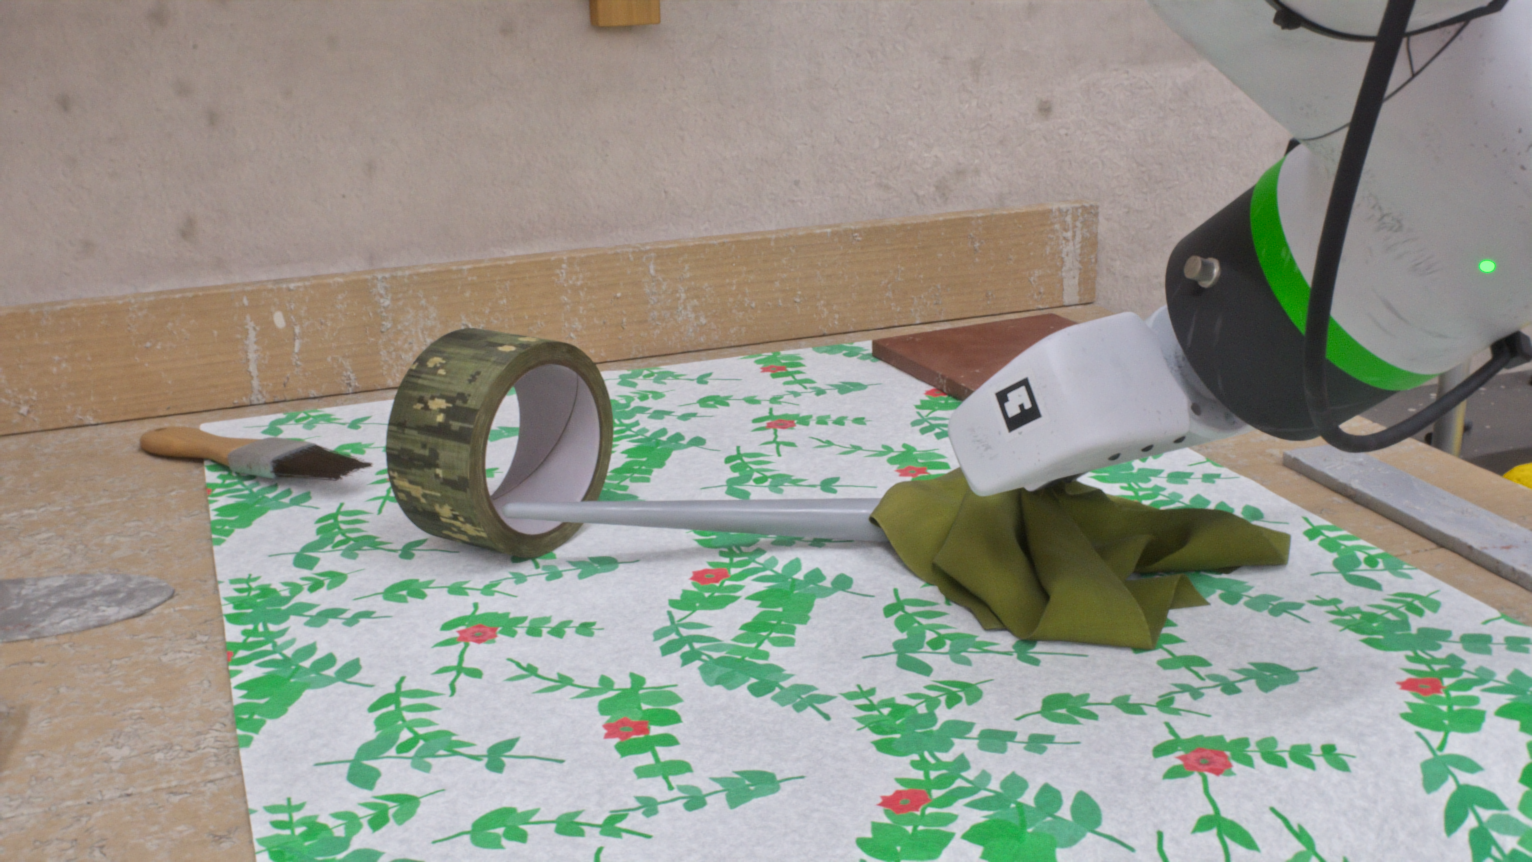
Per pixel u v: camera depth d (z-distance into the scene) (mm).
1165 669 710
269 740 672
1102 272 1360
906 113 1261
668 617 774
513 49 1148
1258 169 1382
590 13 1154
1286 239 626
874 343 1174
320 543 873
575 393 867
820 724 672
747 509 825
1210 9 545
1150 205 1357
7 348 1055
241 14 1082
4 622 790
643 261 1181
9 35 1040
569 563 838
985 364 1111
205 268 1120
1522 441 1286
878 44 1237
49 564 863
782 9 1205
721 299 1210
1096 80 1307
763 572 818
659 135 1200
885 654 727
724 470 960
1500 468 1230
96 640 774
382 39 1117
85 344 1070
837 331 1249
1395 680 691
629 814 611
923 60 1253
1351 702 672
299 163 1121
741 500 829
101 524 916
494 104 1154
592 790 629
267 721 688
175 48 1075
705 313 1209
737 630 759
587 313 1178
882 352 1165
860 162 1259
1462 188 562
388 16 1114
